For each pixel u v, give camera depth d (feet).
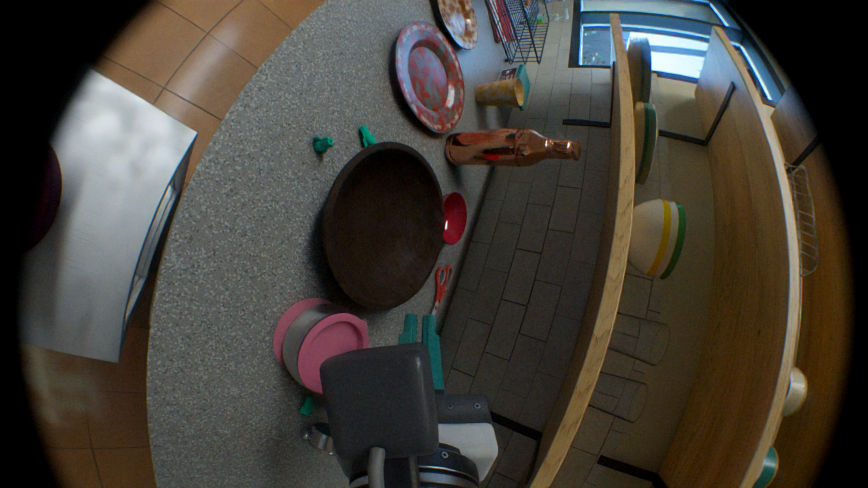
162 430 0.551
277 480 1.080
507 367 1.981
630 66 1.108
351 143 0.999
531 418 1.803
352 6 0.634
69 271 0.373
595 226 1.797
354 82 0.865
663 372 1.399
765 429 0.447
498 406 1.952
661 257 0.998
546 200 2.044
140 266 1.509
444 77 1.305
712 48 0.670
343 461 0.333
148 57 0.818
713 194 1.238
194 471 0.661
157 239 1.630
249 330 0.855
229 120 0.541
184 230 0.552
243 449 0.886
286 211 0.863
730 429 0.678
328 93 0.795
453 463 0.293
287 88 0.650
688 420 1.117
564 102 2.068
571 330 1.783
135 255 0.663
